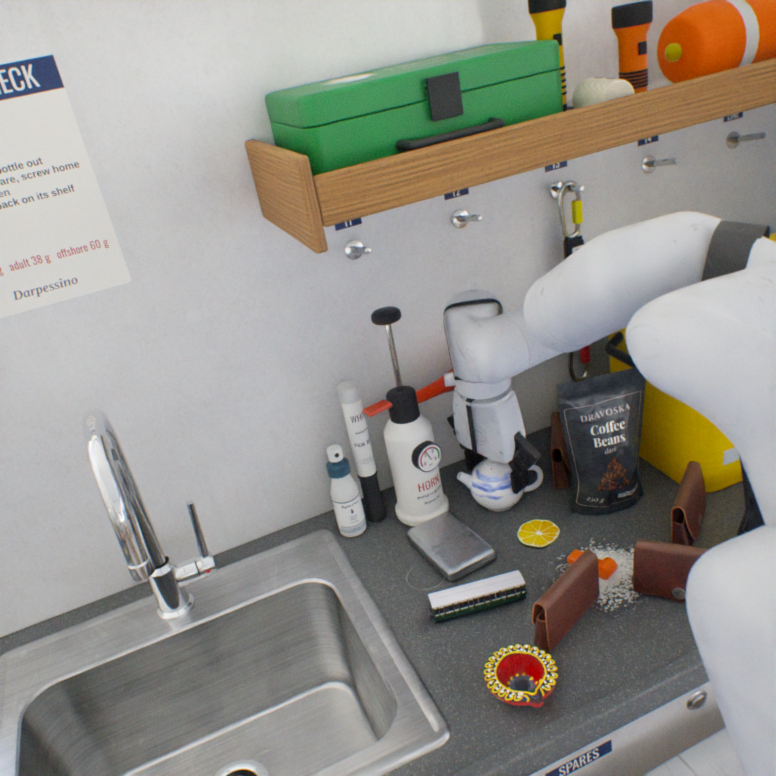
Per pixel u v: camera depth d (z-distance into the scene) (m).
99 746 1.032
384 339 1.131
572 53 1.074
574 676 0.842
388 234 1.070
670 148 1.198
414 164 0.792
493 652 0.893
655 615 0.900
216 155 0.943
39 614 1.084
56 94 0.854
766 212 1.325
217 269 0.997
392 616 0.976
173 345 1.012
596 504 1.071
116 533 0.774
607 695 0.795
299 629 1.093
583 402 1.014
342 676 1.127
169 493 1.091
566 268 0.684
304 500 1.183
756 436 0.509
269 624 1.071
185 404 1.050
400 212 1.065
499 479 1.096
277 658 1.095
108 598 1.112
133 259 0.952
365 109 0.818
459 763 0.772
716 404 0.519
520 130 0.824
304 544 1.140
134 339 0.990
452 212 1.095
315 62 0.947
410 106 0.836
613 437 1.028
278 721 1.095
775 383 0.492
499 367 0.879
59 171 0.884
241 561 1.128
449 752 0.785
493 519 1.117
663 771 0.794
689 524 0.962
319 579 1.063
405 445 1.072
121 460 0.942
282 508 1.173
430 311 1.143
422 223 1.084
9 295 0.913
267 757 1.044
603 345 1.297
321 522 1.187
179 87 0.899
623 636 0.880
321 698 1.118
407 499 1.120
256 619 1.060
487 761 0.752
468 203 1.100
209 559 1.043
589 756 0.816
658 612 0.903
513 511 1.125
